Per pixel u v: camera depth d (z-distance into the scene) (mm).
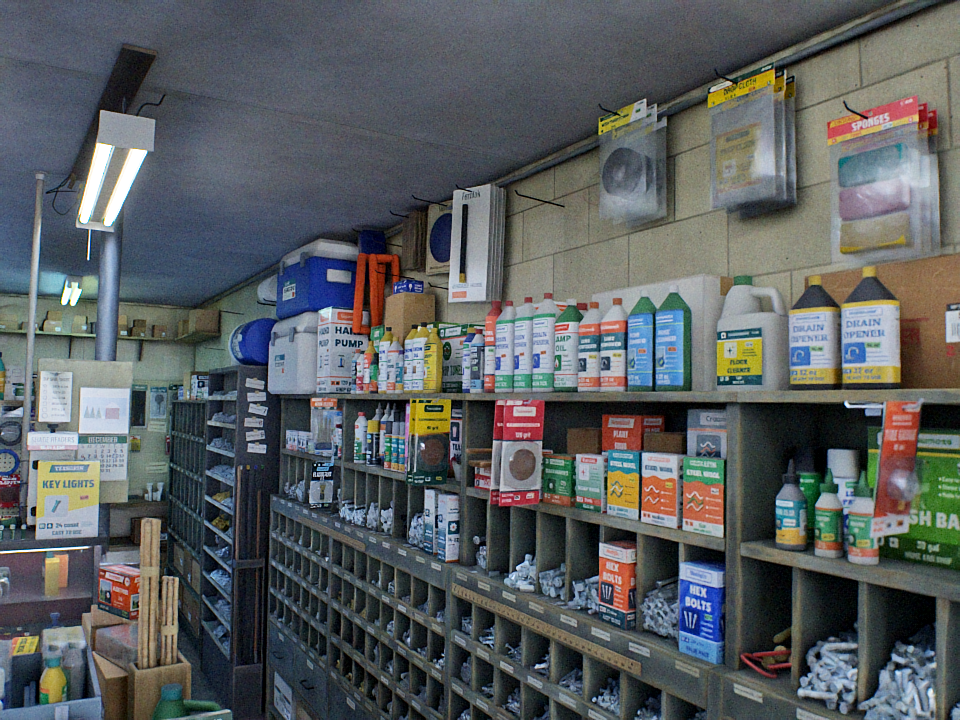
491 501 2173
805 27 1812
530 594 2210
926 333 1406
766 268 1967
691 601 1682
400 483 3120
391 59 2043
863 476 1394
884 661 1373
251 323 4636
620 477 1948
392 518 3107
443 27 1862
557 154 2763
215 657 4819
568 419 2568
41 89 2250
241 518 4511
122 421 3295
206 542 5222
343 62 2065
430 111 2410
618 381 1965
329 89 2248
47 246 4648
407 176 3114
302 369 3972
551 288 2785
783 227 1926
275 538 4341
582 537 2127
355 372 3539
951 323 1365
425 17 1813
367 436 3390
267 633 4409
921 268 1419
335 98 2315
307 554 3843
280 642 4192
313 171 3063
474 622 2428
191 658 5416
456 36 1907
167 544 6786
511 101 2318
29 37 1916
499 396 2417
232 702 4364
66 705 1519
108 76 2159
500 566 2487
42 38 1922
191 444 6014
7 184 3277
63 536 2632
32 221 3980
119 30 1883
